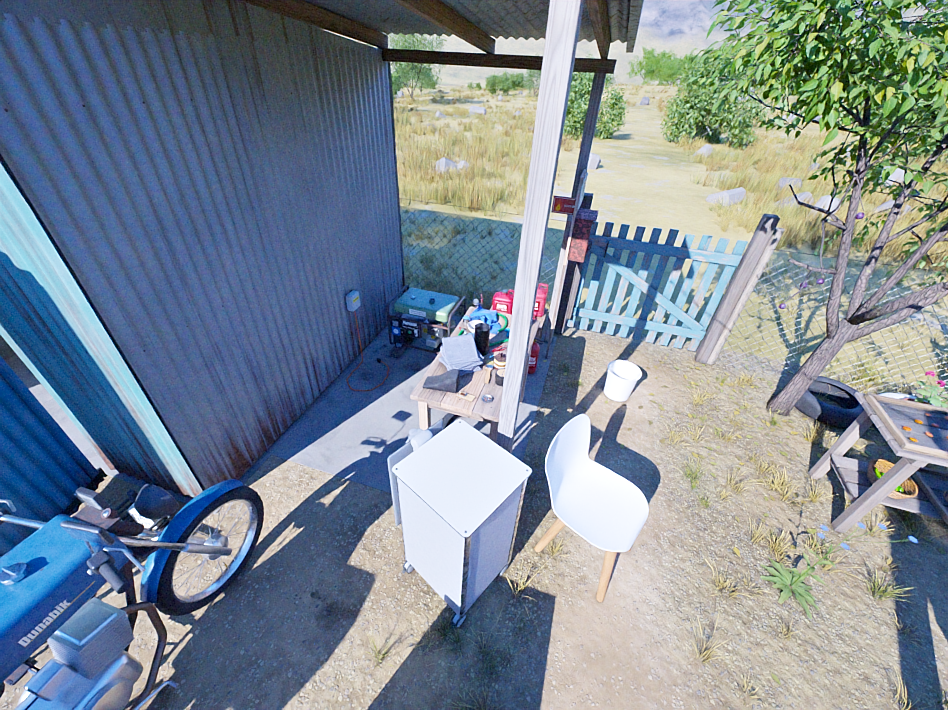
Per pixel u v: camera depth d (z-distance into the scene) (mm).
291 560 2246
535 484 2718
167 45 1683
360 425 3080
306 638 1953
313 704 1760
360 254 3428
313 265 2874
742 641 2027
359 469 2752
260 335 2541
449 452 1798
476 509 1575
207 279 2088
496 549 1907
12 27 1267
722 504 2659
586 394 3490
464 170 9830
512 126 16466
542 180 1295
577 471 2249
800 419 3353
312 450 2867
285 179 2454
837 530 2532
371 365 3684
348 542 2341
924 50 1532
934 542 2515
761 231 3170
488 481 1682
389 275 4017
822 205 7627
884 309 2558
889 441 2176
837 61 1785
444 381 2222
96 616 1487
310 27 2377
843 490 2796
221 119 1968
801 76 1863
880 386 3762
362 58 2902
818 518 2609
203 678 1819
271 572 2191
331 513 2484
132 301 1763
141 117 1650
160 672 1831
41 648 1890
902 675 1950
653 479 2795
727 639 2030
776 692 1869
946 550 2477
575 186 3209
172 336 1969
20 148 1338
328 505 2527
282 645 1927
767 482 2787
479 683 1841
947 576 2348
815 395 3615
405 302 3591
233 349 2355
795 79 1861
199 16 1777
